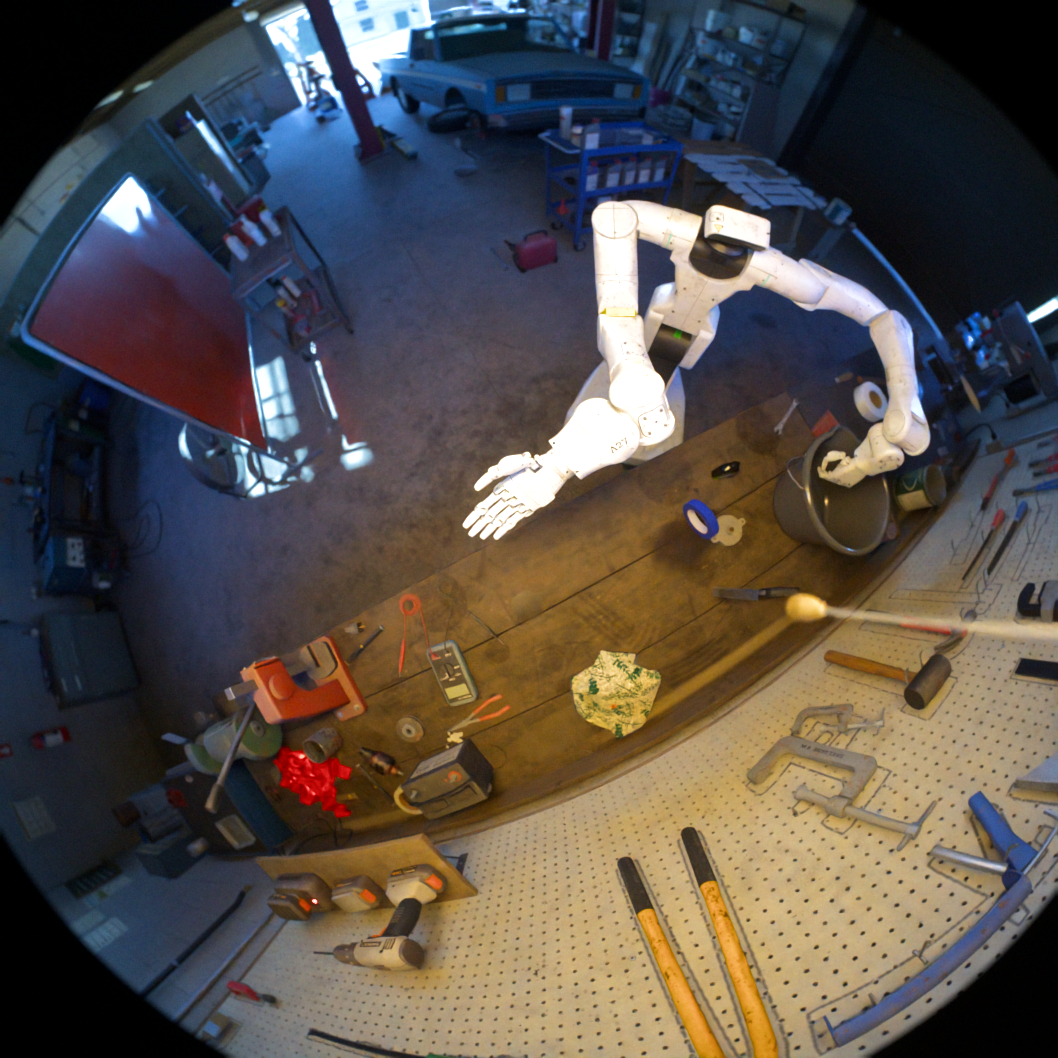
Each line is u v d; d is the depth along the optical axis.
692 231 0.527
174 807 0.705
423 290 2.041
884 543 0.958
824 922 0.162
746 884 0.294
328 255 2.112
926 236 1.484
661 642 0.928
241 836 0.744
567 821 0.654
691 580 0.946
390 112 2.557
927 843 0.157
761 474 0.980
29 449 0.952
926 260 1.693
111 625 1.588
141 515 1.870
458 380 1.958
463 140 2.333
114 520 1.864
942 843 0.138
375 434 1.922
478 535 1.861
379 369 1.970
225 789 0.779
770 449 0.989
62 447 1.450
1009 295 0.961
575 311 2.015
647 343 0.978
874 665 0.509
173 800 0.733
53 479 1.107
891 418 0.529
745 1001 0.099
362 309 2.029
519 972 0.259
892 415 0.526
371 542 1.855
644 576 0.947
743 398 1.957
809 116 1.325
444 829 0.777
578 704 0.898
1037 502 0.362
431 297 2.032
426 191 2.196
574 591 0.943
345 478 1.894
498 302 2.023
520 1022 0.153
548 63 1.200
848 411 1.011
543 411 1.936
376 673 0.915
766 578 0.946
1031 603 0.251
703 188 2.228
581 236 1.953
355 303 2.037
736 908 0.261
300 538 1.856
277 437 1.926
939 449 1.000
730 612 0.936
